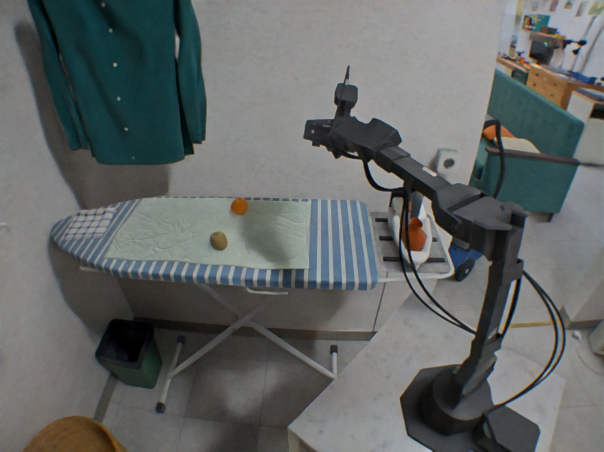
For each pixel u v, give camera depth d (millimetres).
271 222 998
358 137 603
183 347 1658
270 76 952
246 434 1313
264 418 1374
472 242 417
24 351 898
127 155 973
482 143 2584
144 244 924
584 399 1289
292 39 882
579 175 3173
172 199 1102
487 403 544
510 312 467
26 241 937
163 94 839
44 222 1027
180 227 984
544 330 1643
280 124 1043
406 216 549
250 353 1640
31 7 689
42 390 960
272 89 976
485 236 396
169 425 1325
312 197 1199
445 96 945
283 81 960
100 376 1344
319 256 886
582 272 1983
